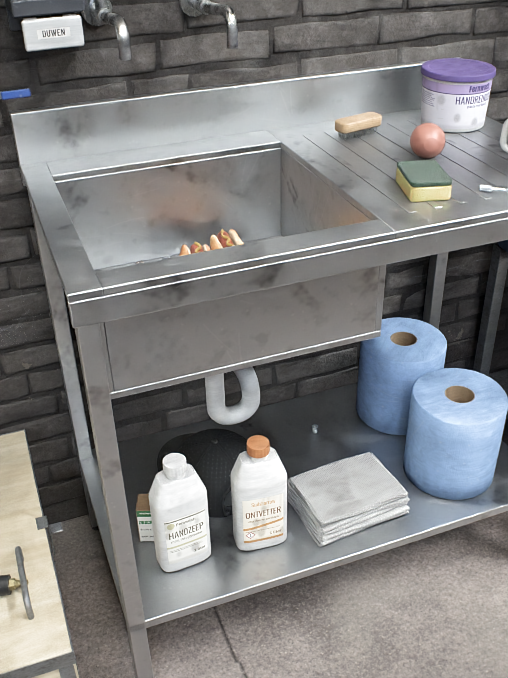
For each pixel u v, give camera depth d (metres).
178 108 1.413
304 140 1.441
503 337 2.072
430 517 1.540
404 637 1.565
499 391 1.551
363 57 1.515
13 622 1.173
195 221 1.459
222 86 1.429
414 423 1.550
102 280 1.001
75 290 0.980
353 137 1.450
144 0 1.319
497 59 1.628
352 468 1.570
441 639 1.559
